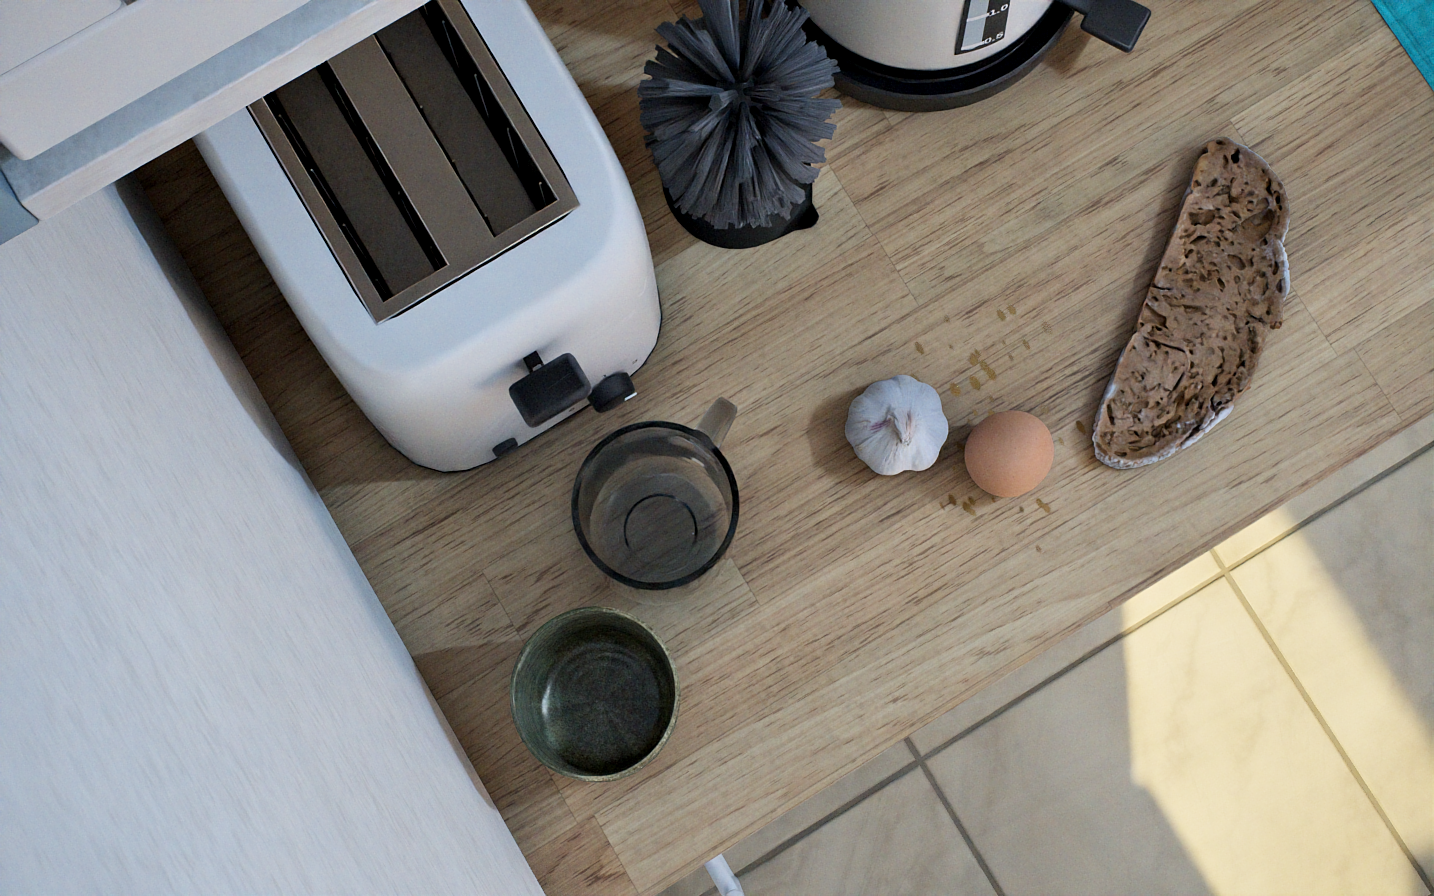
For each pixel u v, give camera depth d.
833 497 1.125
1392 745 1.993
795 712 1.107
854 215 1.151
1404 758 1.991
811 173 1.085
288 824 0.546
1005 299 1.142
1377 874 1.974
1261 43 1.165
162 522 0.618
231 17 0.541
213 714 0.533
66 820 0.364
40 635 0.415
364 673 0.879
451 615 1.116
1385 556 2.022
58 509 0.495
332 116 1.036
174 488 0.675
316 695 0.716
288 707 0.648
